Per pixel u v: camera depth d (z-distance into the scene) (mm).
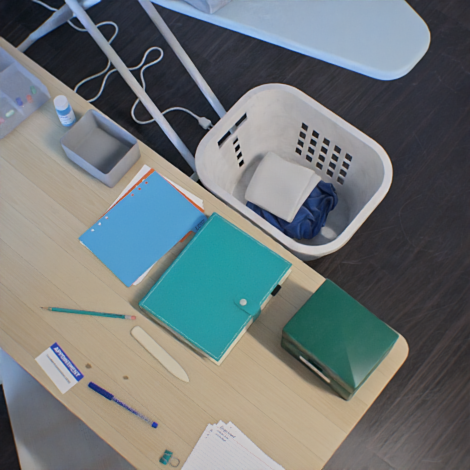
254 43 2348
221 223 1595
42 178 1684
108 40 2360
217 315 1521
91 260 1610
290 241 1834
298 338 1416
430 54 2325
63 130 1729
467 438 1895
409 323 2010
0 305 1576
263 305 1566
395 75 1254
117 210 1650
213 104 2140
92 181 1680
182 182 1676
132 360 1529
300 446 1461
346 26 1284
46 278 1597
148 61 2328
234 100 2272
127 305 1572
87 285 1590
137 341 1544
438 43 2340
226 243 1578
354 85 2287
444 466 1871
